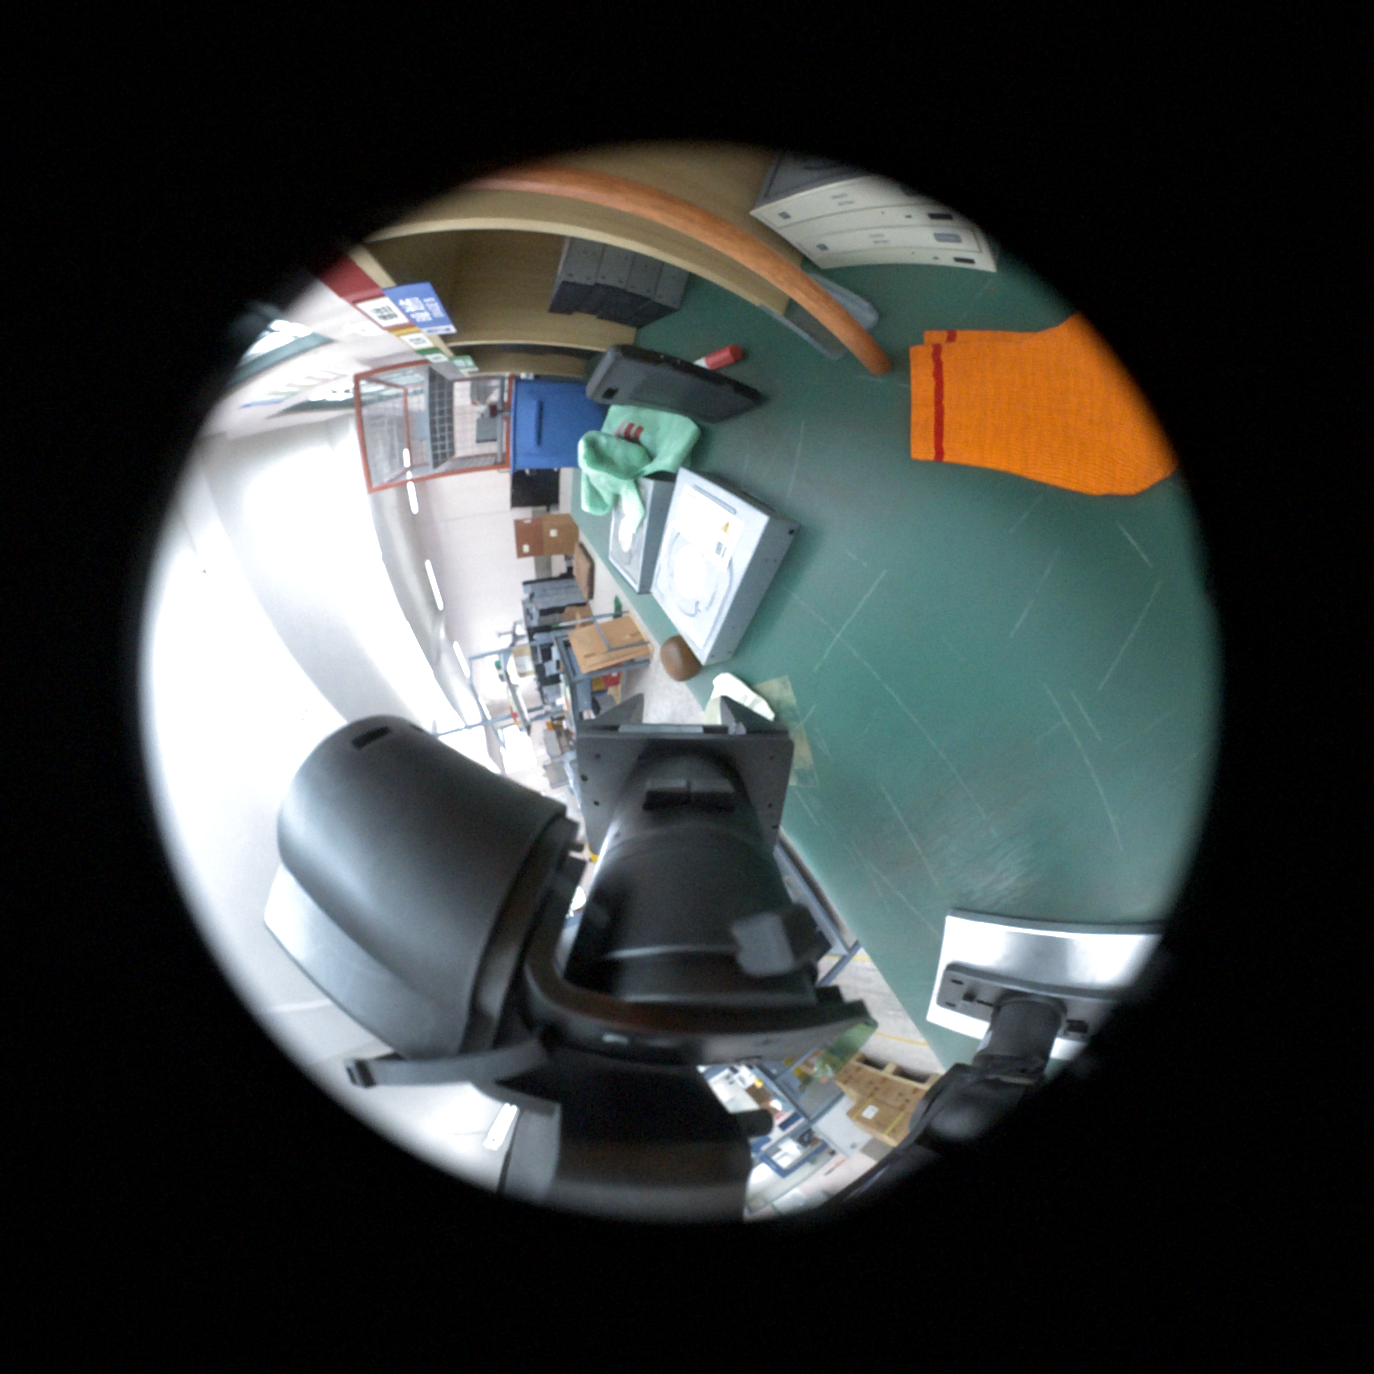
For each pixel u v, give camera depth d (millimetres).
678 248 57
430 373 607
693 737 124
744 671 316
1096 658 51
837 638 207
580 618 3876
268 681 638
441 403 897
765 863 65
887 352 84
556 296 149
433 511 4283
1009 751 103
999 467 70
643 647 2480
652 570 400
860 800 213
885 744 186
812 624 225
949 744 141
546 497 4607
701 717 2010
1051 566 66
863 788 209
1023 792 93
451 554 5220
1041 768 84
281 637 805
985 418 61
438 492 4069
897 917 177
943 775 146
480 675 8258
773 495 217
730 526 221
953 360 54
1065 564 58
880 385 103
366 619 2459
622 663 2692
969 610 116
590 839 132
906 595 150
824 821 254
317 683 1206
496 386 1778
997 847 105
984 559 99
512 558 6270
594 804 128
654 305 185
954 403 70
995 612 102
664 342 244
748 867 59
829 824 248
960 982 91
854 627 192
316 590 1400
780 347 140
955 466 93
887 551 152
